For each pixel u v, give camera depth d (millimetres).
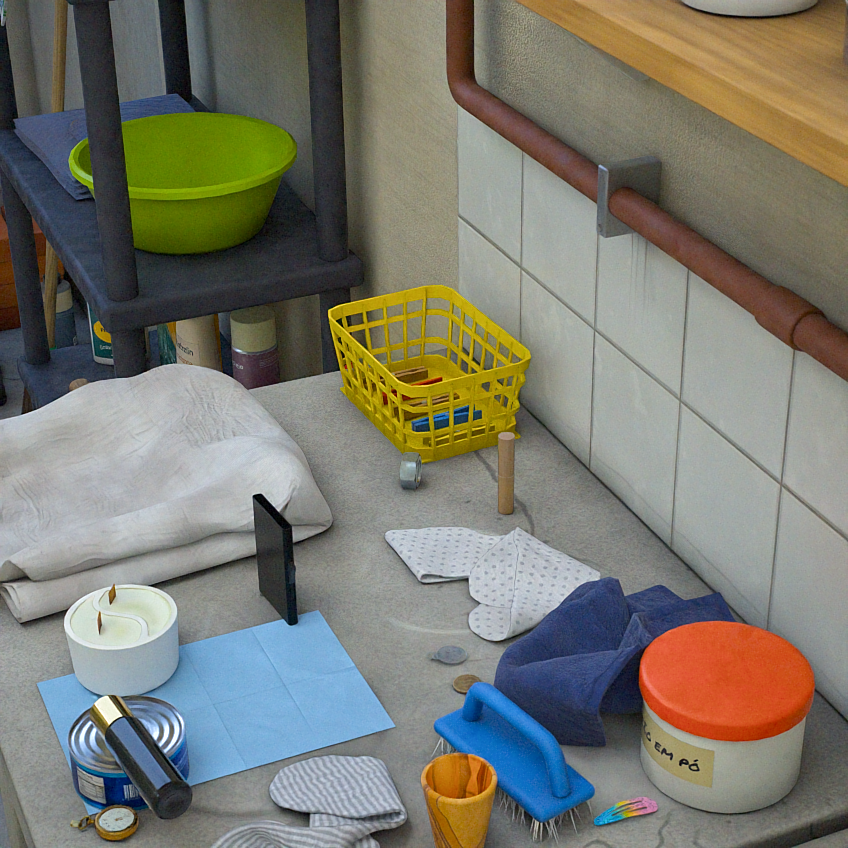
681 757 1240
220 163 2277
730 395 1397
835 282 1246
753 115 907
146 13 2899
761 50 966
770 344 1327
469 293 1851
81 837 1243
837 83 915
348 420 1765
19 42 3890
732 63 947
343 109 2115
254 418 1691
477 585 1496
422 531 1575
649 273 1479
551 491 1639
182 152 2278
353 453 1707
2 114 2524
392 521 1598
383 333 2150
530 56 1619
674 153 1415
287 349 2548
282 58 2290
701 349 1425
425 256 1967
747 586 1436
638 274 1497
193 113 2273
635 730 1335
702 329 1417
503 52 1670
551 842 1230
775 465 1357
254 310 2354
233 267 2098
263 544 1462
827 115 872
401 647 1431
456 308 1914
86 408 1688
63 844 1237
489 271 1790
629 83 1459
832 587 1318
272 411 1784
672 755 1246
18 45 3892
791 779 1262
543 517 1600
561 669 1284
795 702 1226
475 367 1791
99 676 1364
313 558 1547
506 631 1442
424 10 1825
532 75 1623
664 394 1499
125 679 1363
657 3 1049
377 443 1723
